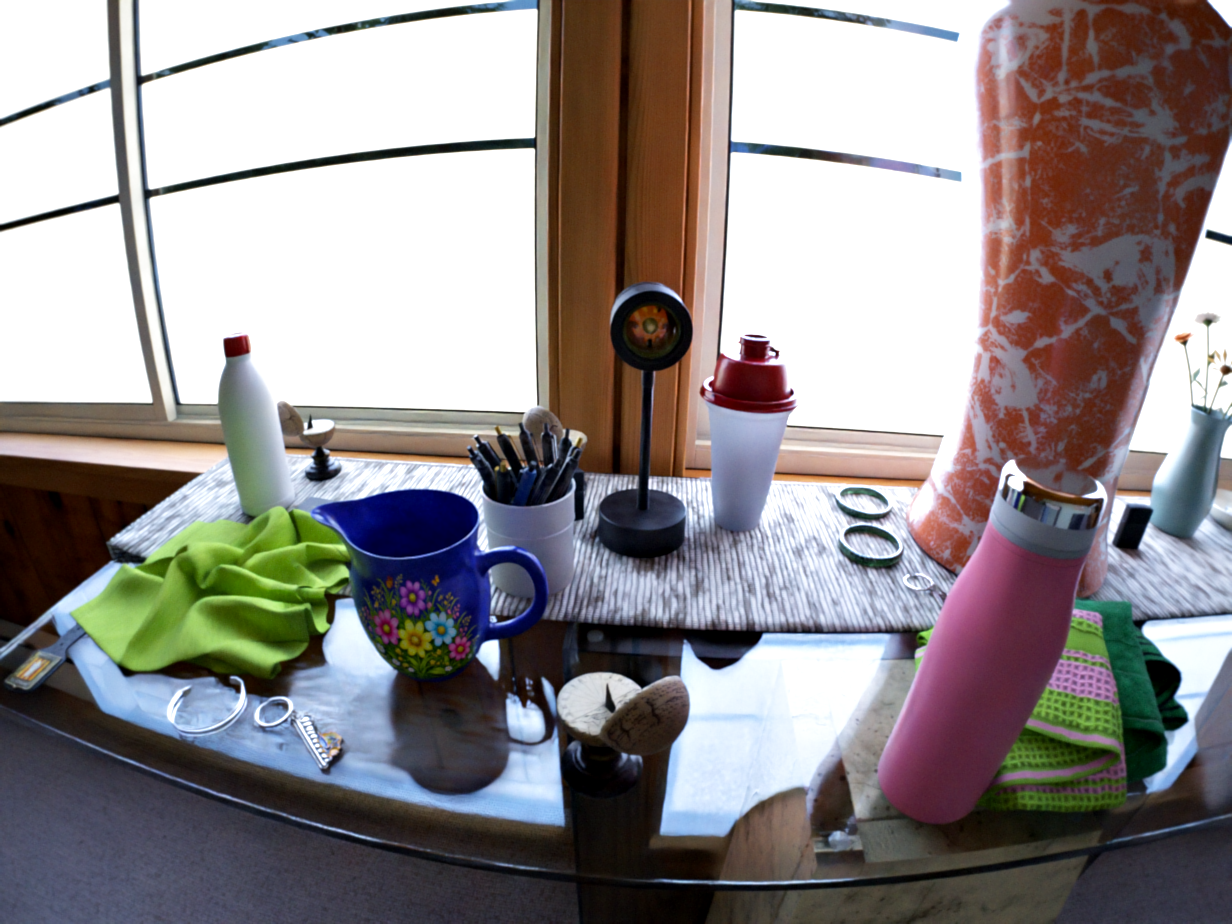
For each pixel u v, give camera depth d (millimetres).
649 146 600
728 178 746
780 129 712
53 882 705
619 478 725
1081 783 273
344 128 745
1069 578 221
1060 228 382
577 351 704
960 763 263
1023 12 334
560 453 509
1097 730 278
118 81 674
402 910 832
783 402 536
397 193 783
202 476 670
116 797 913
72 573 993
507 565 493
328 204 794
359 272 835
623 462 756
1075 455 444
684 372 717
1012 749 294
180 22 670
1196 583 485
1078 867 287
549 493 482
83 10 624
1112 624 341
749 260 790
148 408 917
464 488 690
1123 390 410
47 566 999
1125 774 271
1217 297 679
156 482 844
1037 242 403
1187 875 749
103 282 825
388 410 920
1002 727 247
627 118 602
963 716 255
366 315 862
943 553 544
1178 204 326
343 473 718
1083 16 298
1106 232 358
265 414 574
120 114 698
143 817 889
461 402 908
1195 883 729
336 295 852
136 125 738
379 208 794
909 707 295
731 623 477
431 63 703
